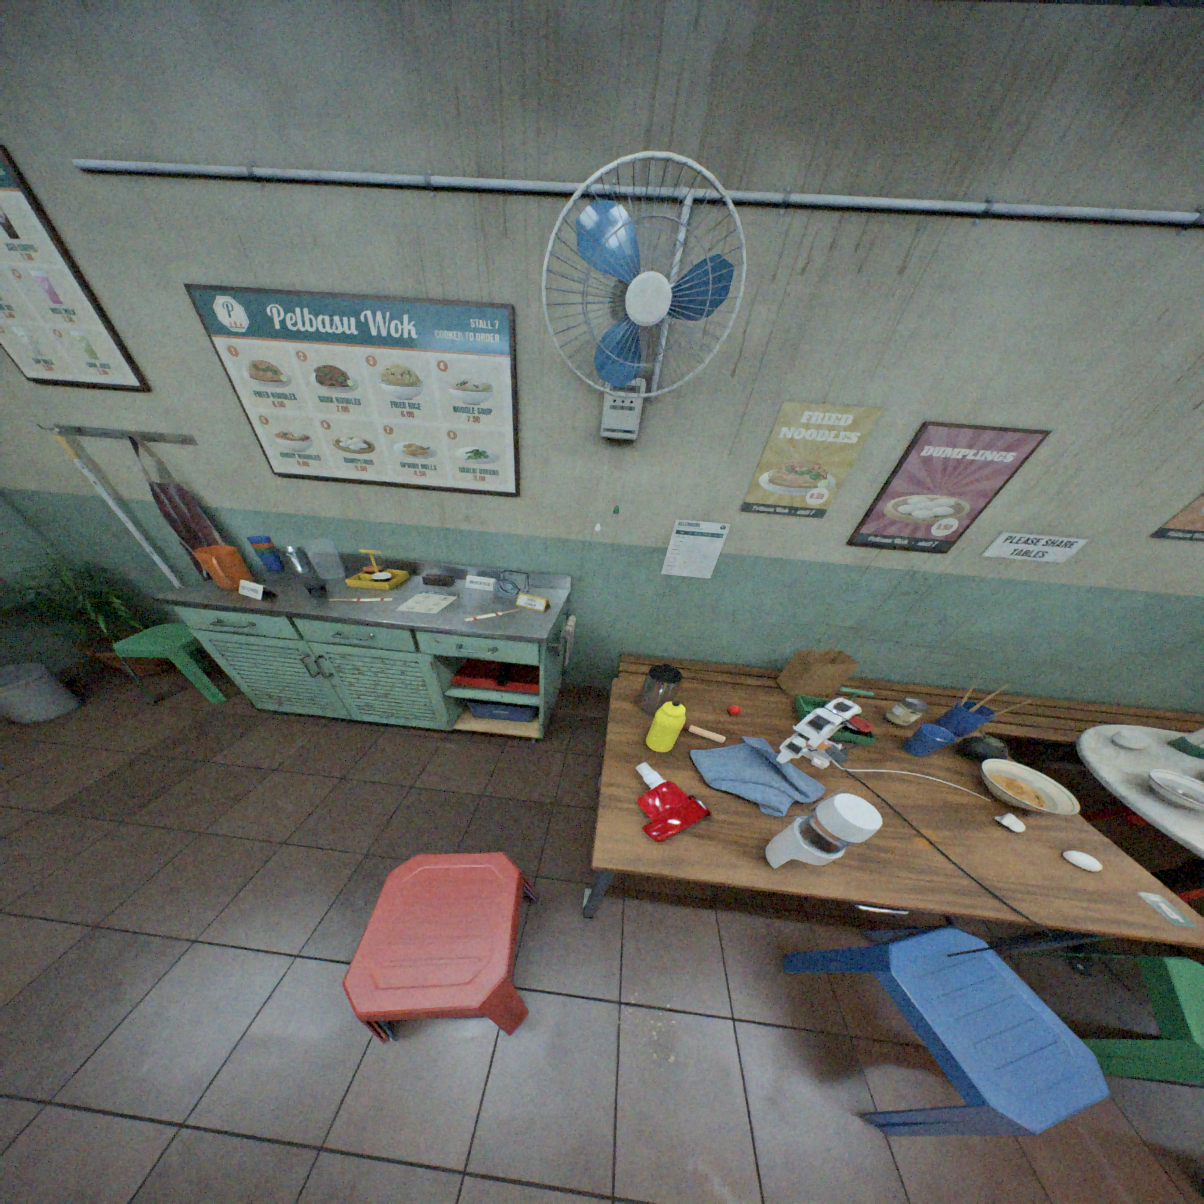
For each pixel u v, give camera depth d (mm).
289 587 1432
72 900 1068
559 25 724
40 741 1561
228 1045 842
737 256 909
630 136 805
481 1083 819
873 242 871
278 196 919
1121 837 1517
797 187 828
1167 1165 785
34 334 1163
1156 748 1108
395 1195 691
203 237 983
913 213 836
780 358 1031
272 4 741
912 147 778
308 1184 695
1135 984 1069
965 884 697
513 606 1422
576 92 774
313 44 767
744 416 1133
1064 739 1499
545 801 1475
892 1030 944
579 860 1275
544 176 854
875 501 1250
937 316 944
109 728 1652
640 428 1183
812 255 895
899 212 837
